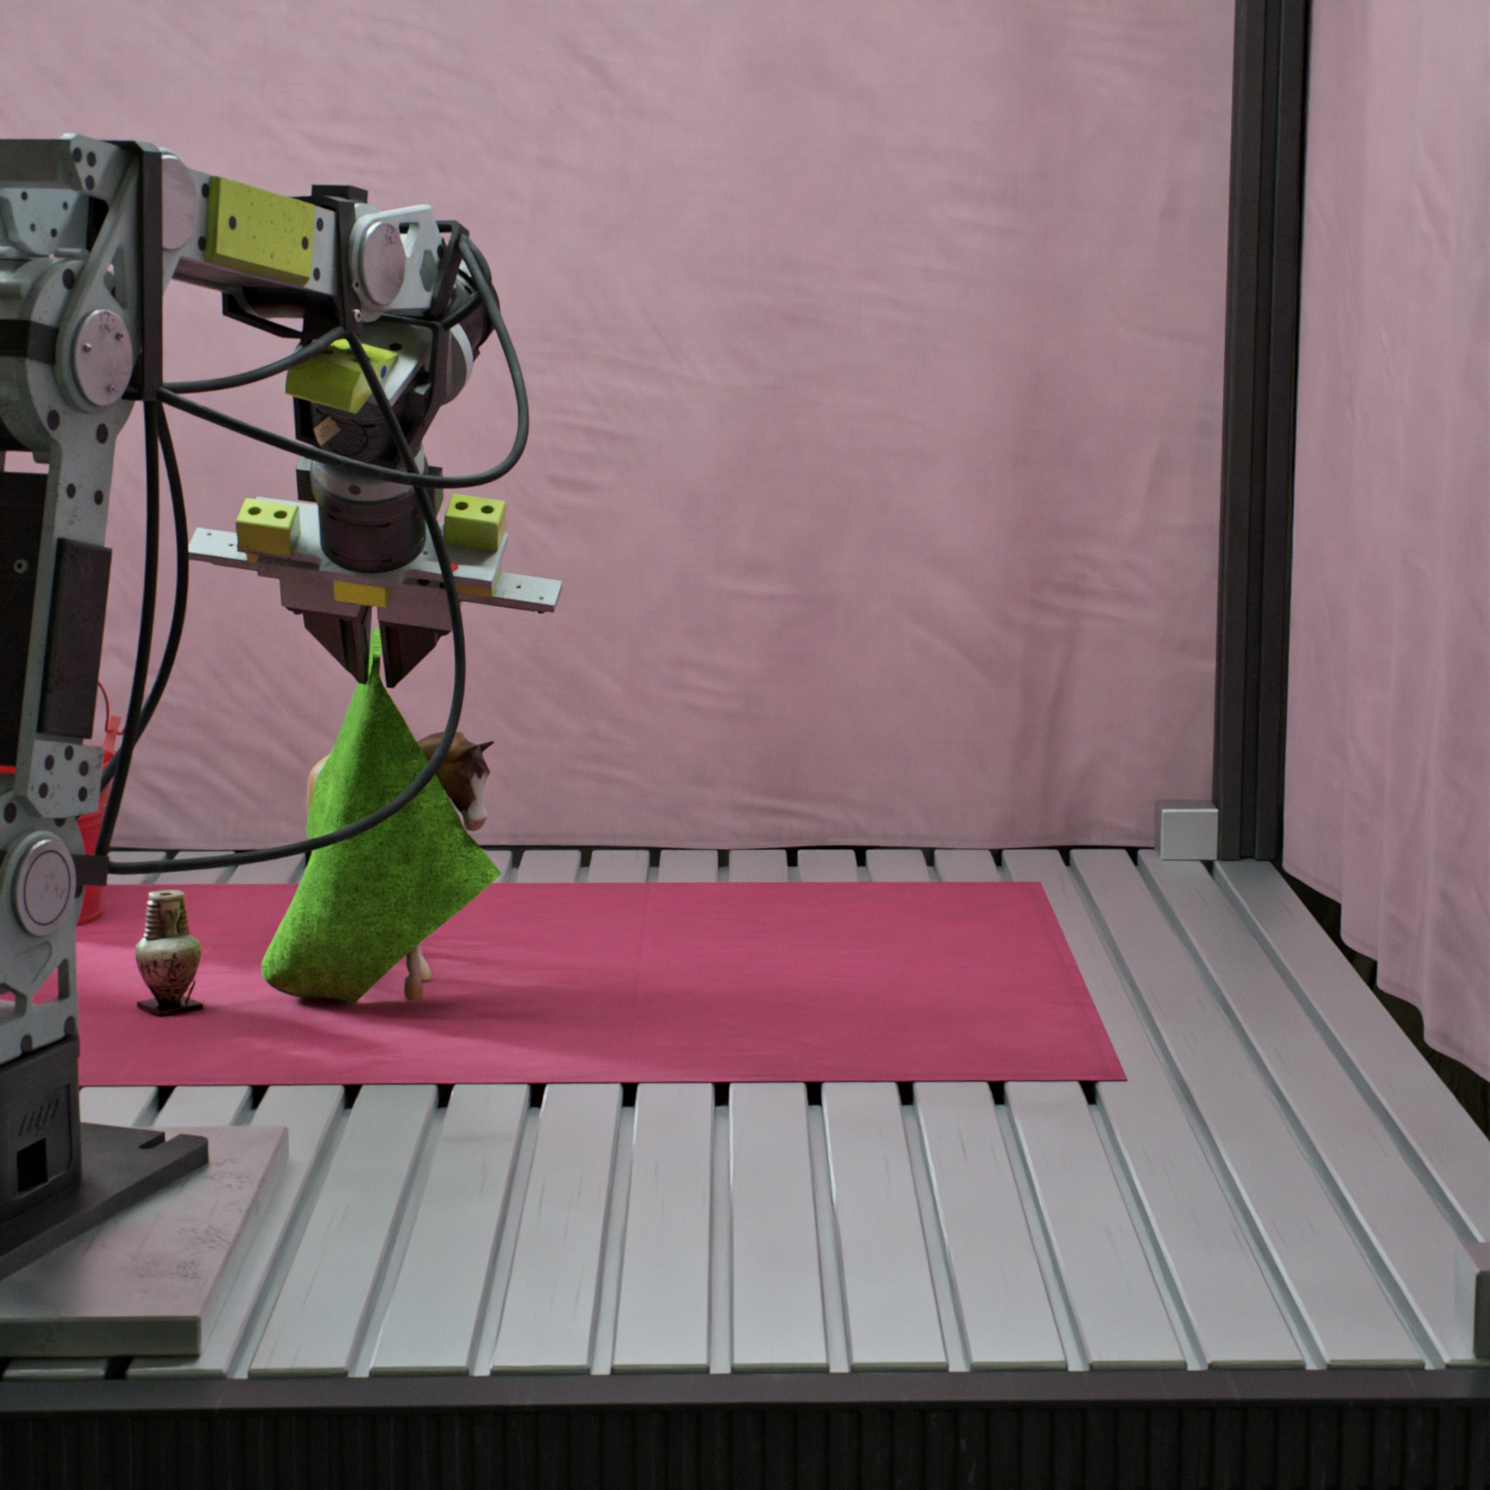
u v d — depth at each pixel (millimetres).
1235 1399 1207
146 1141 1416
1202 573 2138
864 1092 1590
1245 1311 1290
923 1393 1209
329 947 1721
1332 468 2002
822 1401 1201
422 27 2063
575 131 2082
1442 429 1709
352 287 1518
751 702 2142
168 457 1412
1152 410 2121
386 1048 1661
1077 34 2081
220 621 2118
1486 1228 1394
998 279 2099
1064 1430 1207
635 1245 1363
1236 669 2105
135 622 2123
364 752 1719
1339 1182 1457
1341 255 1976
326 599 1683
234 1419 1197
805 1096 1585
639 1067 1629
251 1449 1196
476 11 2065
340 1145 1499
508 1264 1373
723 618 2130
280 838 2147
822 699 2153
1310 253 2036
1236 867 2110
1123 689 2156
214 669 2124
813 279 2103
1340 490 1986
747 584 2128
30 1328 1228
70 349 1312
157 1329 1230
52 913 1324
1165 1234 1382
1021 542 2132
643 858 2125
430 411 1593
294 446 1393
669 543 2125
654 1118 1544
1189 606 2142
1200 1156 1491
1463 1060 1650
